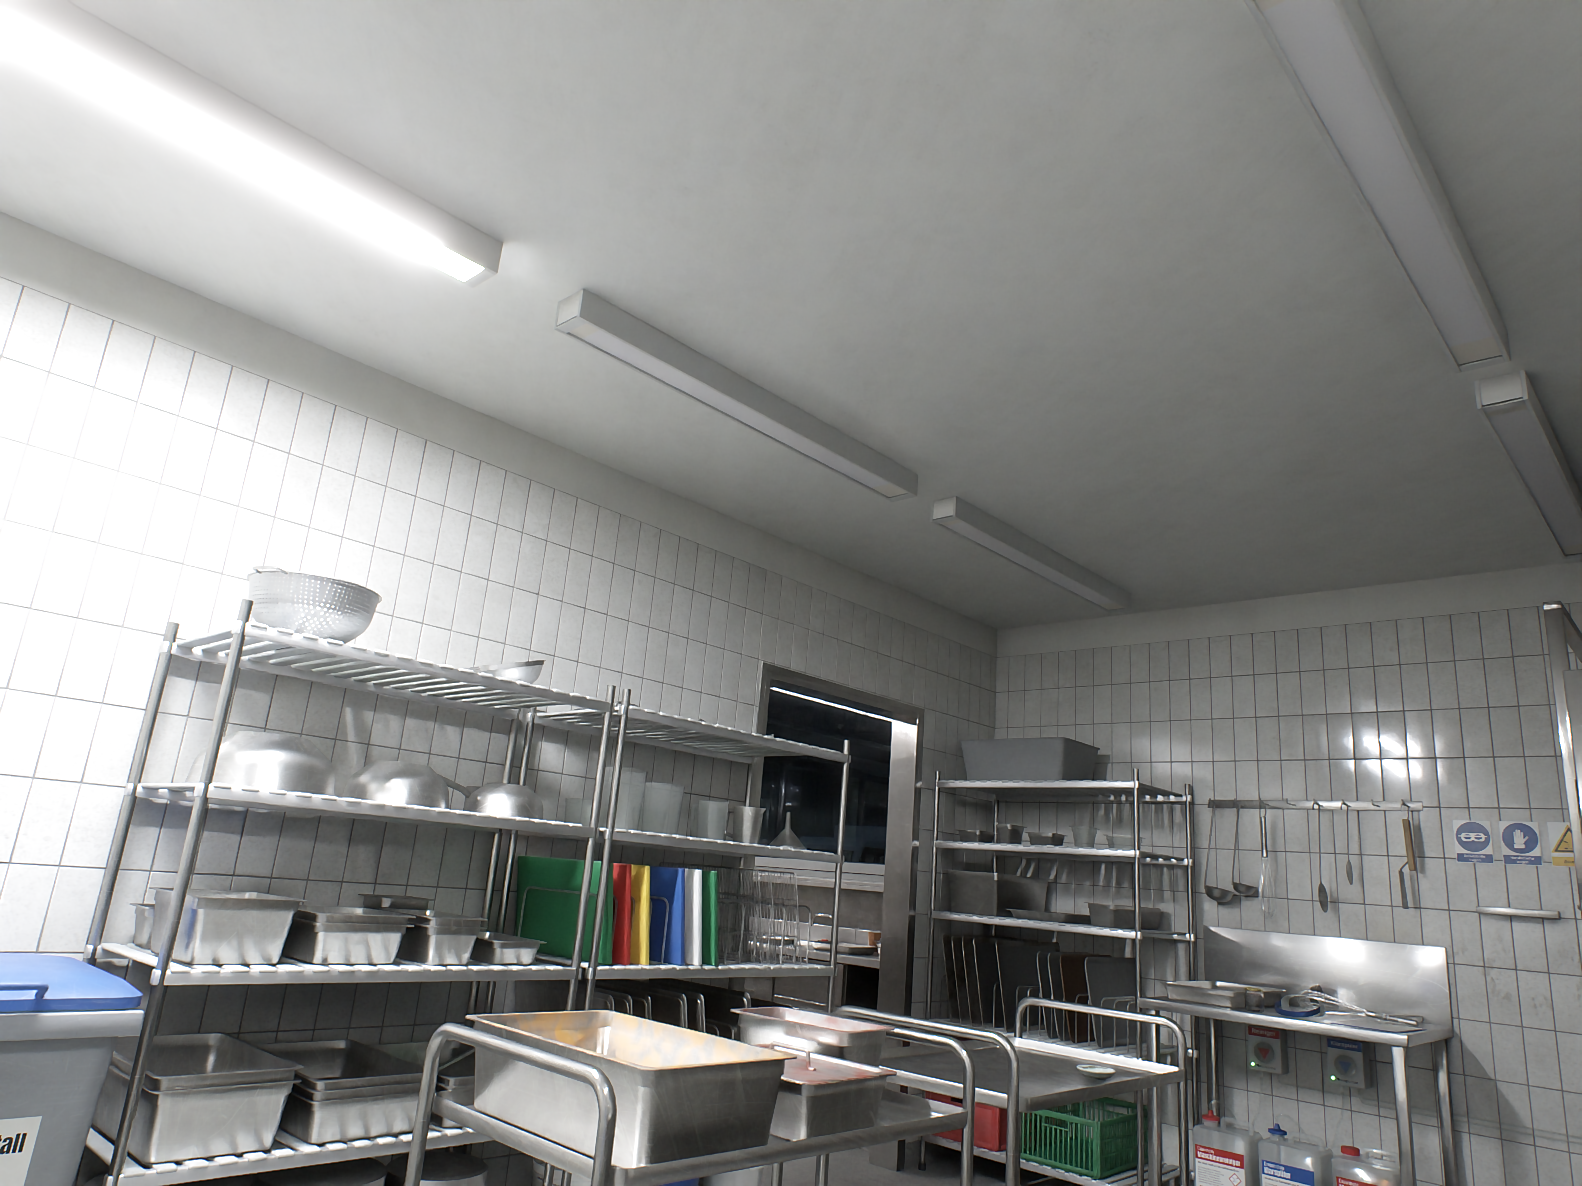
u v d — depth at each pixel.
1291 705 4.825
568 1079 1.625
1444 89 1.912
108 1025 2.028
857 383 3.218
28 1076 1.956
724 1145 1.596
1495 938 4.085
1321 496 3.781
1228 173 2.175
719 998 3.556
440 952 2.730
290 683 3.061
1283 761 4.786
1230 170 2.166
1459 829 4.252
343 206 2.400
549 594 3.774
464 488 3.573
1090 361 2.974
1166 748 5.174
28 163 2.472
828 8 1.847
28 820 2.558
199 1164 2.239
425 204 2.483
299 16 1.963
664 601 4.177
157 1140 2.212
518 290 2.849
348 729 3.170
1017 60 1.927
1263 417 3.221
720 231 2.513
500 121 2.199
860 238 2.496
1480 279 2.408
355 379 3.332
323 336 3.200
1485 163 2.087
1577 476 3.449
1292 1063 4.450
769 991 5.611
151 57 2.067
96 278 2.822
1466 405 3.046
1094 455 3.594
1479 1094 3.996
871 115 2.094
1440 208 2.108
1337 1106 4.299
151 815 2.754
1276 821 4.741
